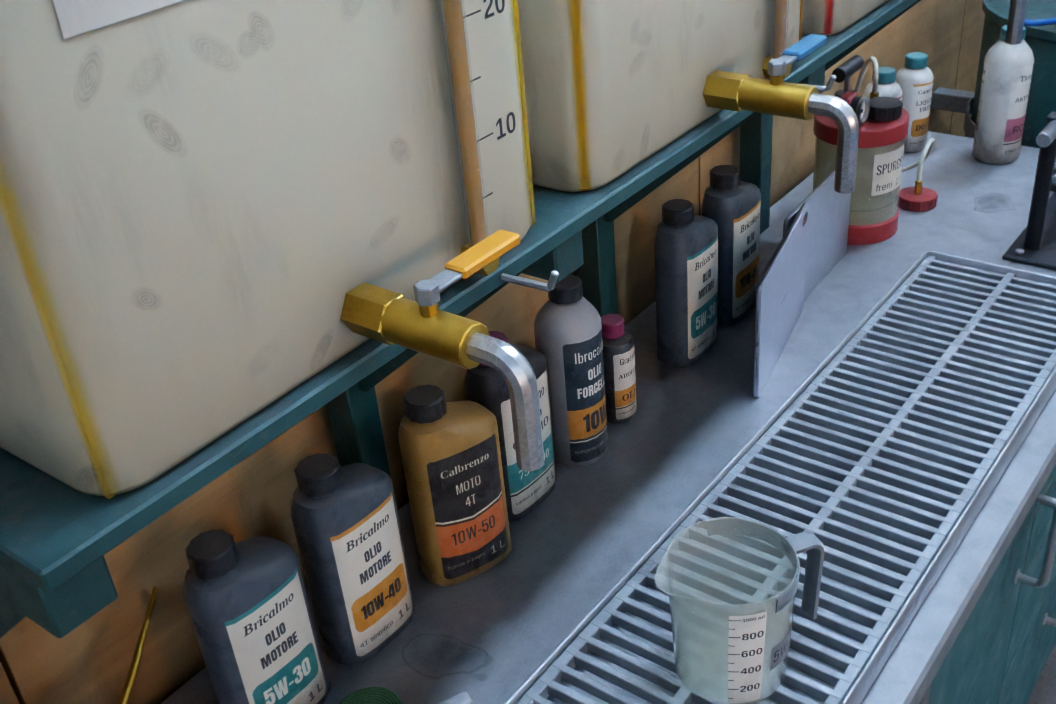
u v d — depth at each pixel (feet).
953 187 6.669
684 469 4.613
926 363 4.884
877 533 4.047
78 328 1.926
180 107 1.962
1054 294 5.284
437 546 4.019
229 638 3.291
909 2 4.506
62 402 1.991
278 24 2.084
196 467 2.174
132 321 1.999
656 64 3.171
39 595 2.004
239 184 2.109
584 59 2.916
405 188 2.477
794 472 4.345
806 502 4.184
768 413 4.895
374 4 2.261
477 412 3.923
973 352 4.941
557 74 2.944
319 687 3.654
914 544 3.968
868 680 3.519
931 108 8.690
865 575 3.883
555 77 2.951
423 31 2.393
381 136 2.375
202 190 2.046
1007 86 6.623
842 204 5.835
